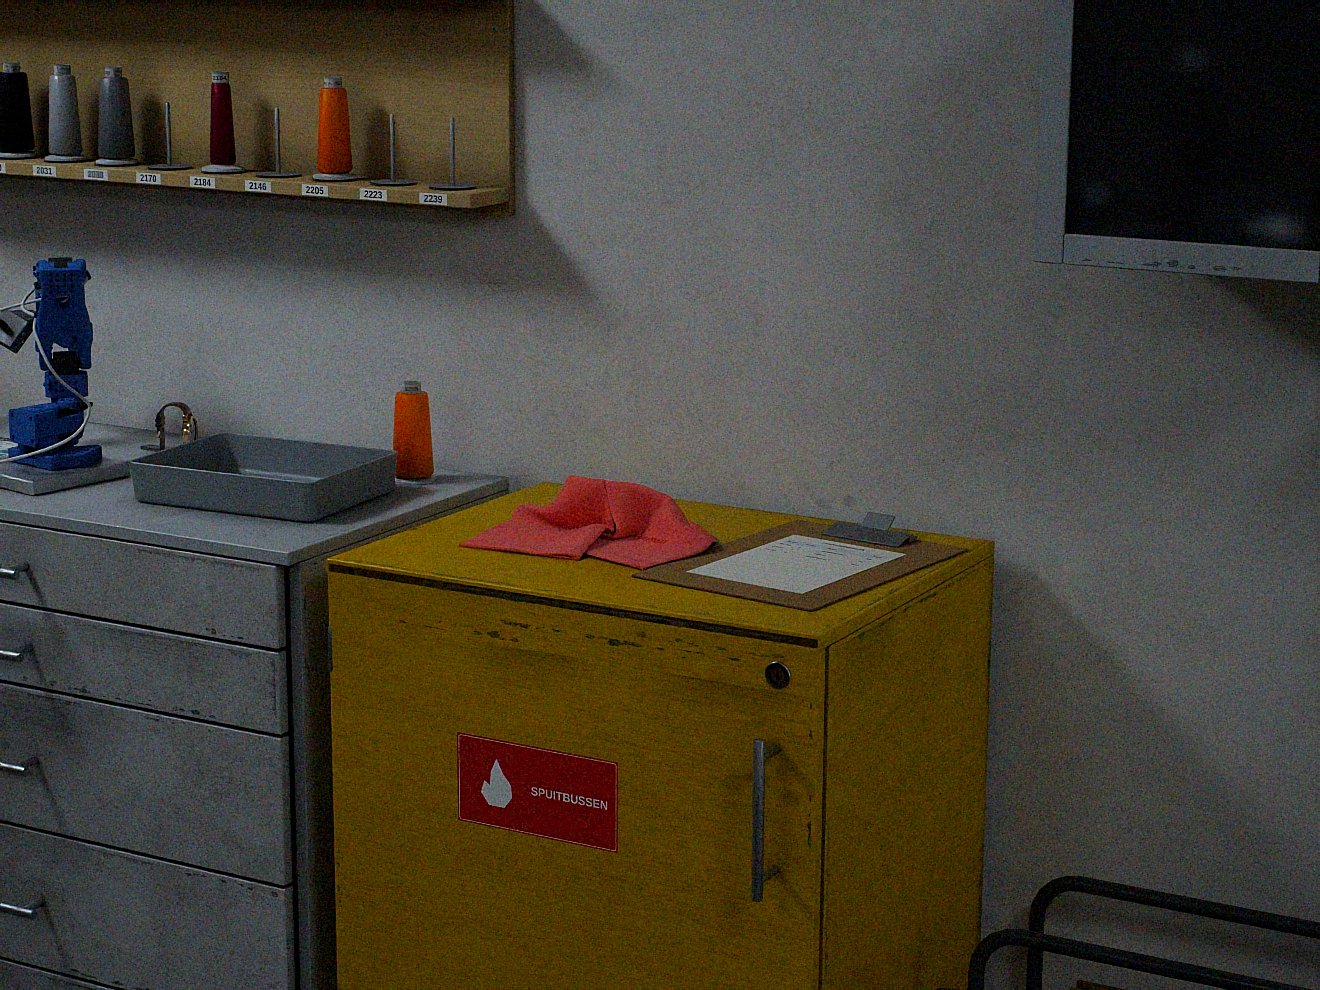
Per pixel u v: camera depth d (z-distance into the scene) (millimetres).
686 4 3001
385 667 2807
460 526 2966
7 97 3436
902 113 2895
